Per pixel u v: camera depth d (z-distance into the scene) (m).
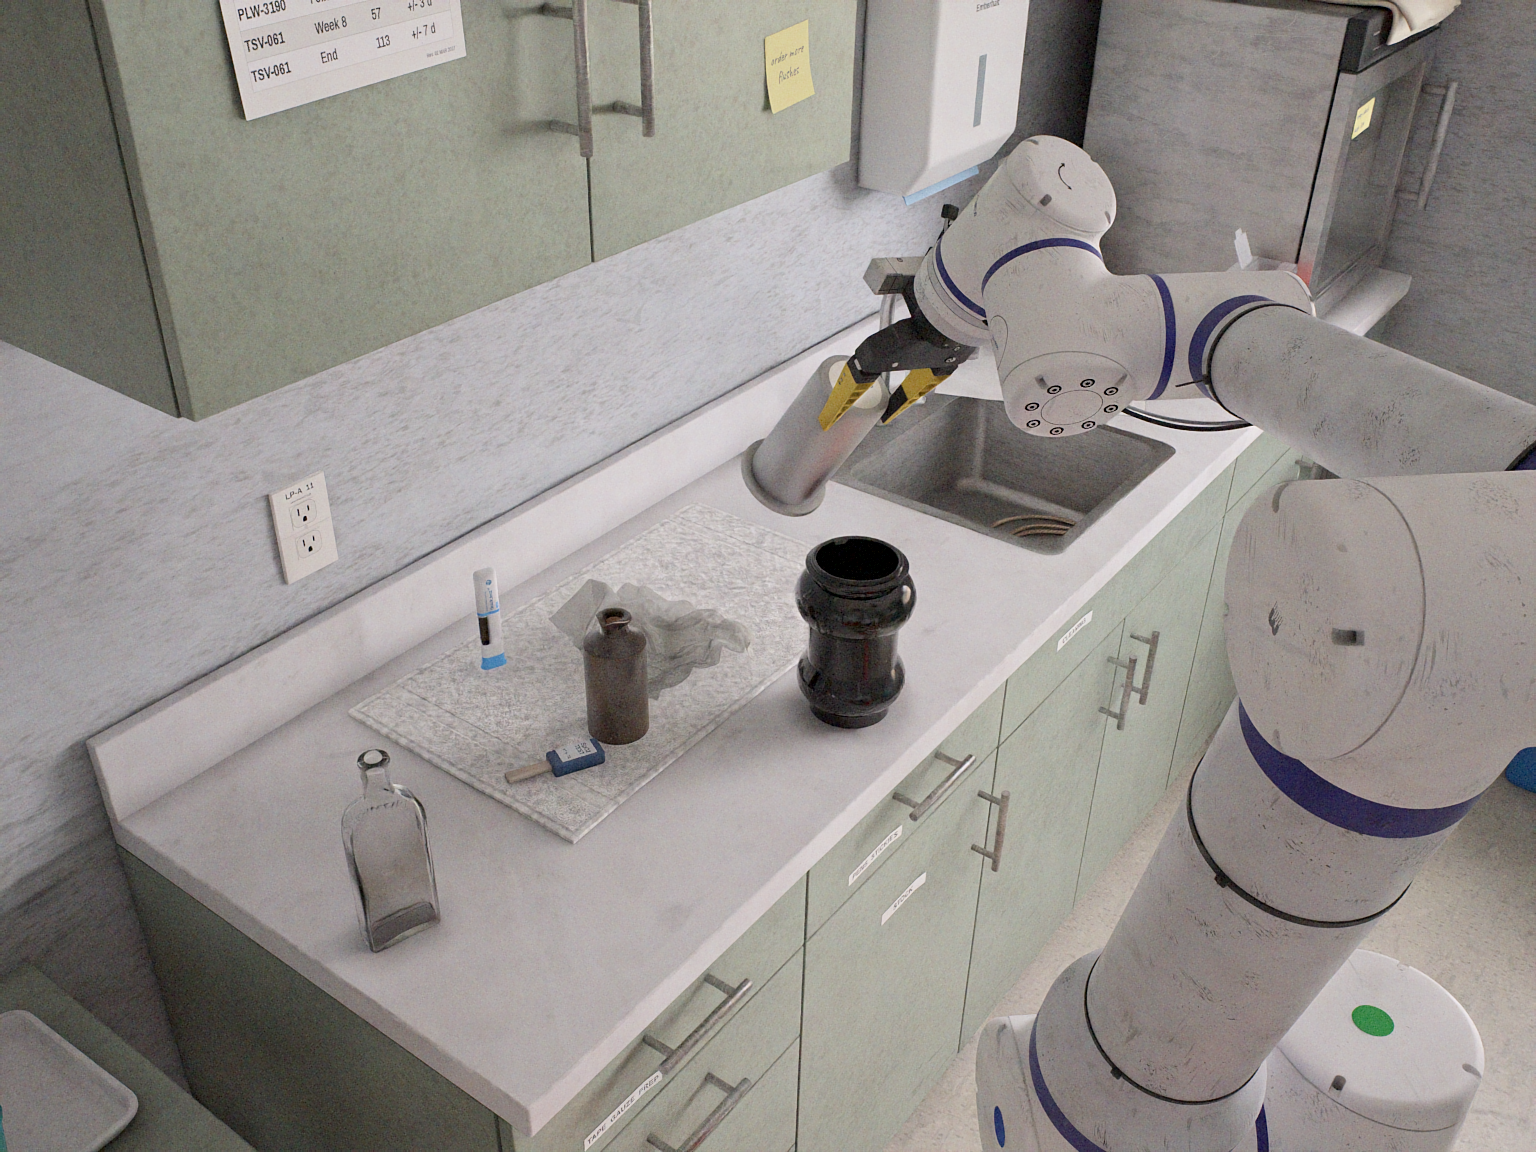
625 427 2.021
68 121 0.998
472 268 1.248
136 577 1.458
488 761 1.593
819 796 1.556
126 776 1.498
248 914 1.403
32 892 1.486
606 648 1.561
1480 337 2.955
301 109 1.058
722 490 2.131
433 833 1.501
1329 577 0.572
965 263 1.209
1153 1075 0.904
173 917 1.531
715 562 1.952
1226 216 2.576
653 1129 1.479
